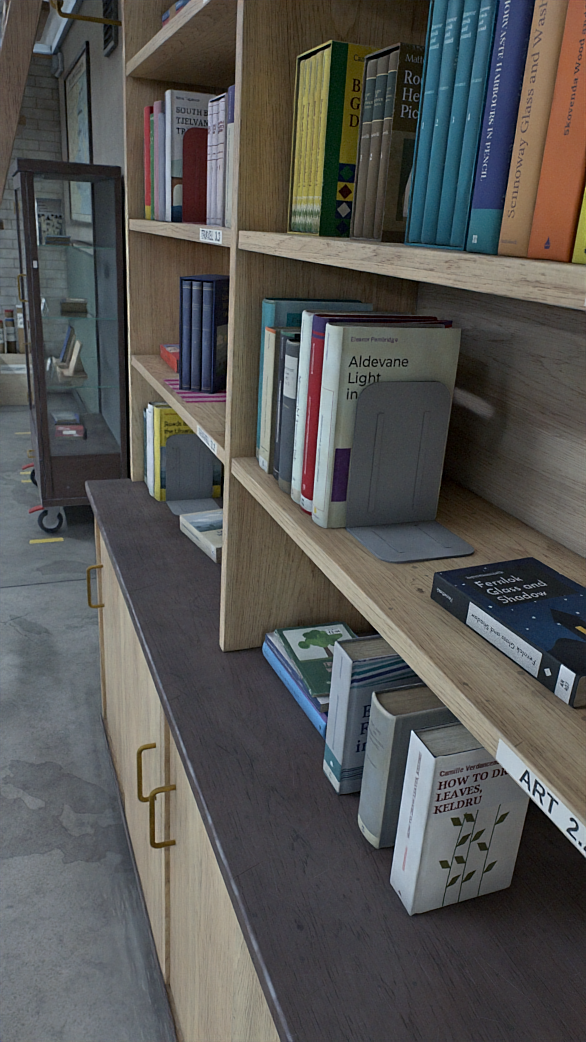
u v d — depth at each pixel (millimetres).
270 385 1031
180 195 1512
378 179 786
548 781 501
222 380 1574
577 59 459
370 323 858
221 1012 1069
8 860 1907
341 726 932
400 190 780
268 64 961
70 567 3487
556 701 588
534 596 694
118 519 1785
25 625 2980
